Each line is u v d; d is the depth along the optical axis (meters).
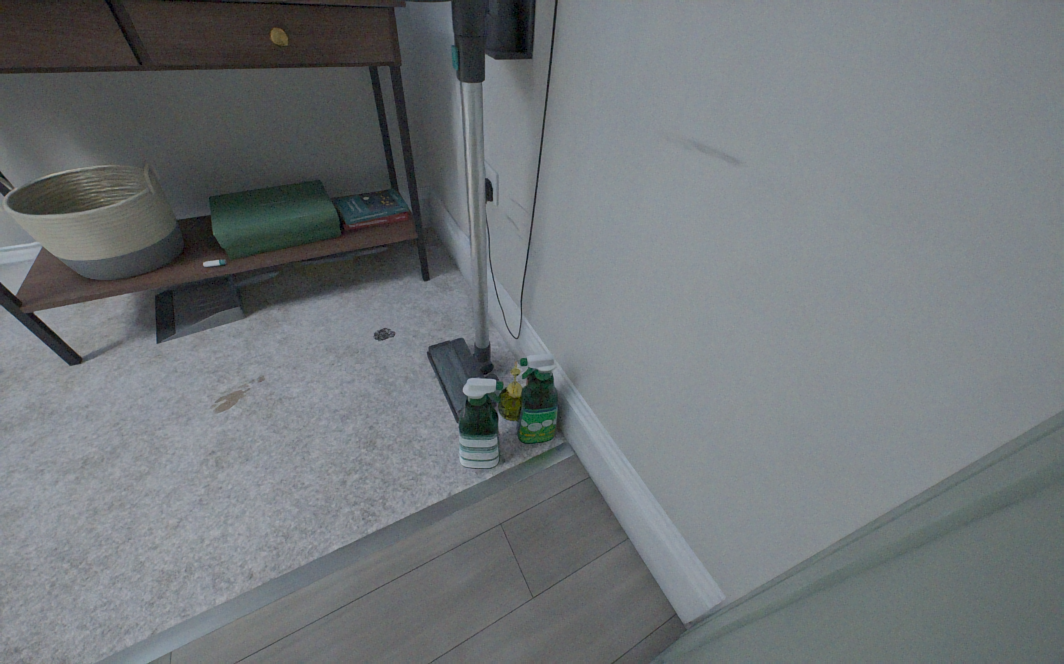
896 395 0.347
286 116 1.220
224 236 1.054
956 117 0.269
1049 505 0.176
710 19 0.399
